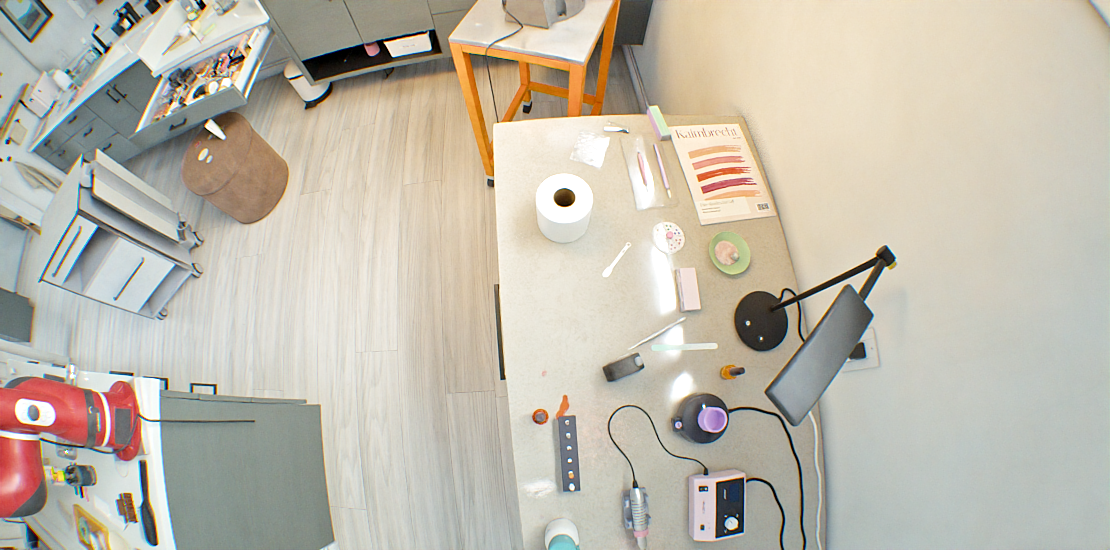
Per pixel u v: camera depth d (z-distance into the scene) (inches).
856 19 17.70
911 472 16.64
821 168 25.87
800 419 14.25
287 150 69.55
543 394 28.43
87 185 31.06
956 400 13.92
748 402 28.20
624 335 29.77
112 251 38.33
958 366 14.04
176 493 22.47
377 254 62.74
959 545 10.90
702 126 35.41
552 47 34.87
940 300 15.60
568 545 21.13
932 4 11.26
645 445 27.34
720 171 33.91
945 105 13.05
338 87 74.44
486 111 71.41
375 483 51.92
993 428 10.87
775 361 29.13
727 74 37.79
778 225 32.70
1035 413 8.25
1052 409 7.21
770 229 32.56
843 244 24.52
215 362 56.27
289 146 69.85
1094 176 4.78
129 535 17.89
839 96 21.92
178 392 26.70
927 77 13.72
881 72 17.24
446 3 51.88
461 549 49.34
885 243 20.09
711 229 32.44
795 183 29.74
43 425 10.62
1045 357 8.11
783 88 28.55
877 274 16.28
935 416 15.43
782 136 30.39
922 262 16.94
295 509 41.49
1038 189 8.22
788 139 29.57
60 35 28.11
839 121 22.62
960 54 10.83
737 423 27.72
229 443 32.70
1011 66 7.89
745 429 27.57
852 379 23.89
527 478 26.58
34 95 28.82
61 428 12.54
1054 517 5.14
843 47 19.93
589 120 35.57
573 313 30.23
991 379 11.54
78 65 34.68
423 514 50.82
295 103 73.57
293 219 64.73
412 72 75.04
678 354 29.35
